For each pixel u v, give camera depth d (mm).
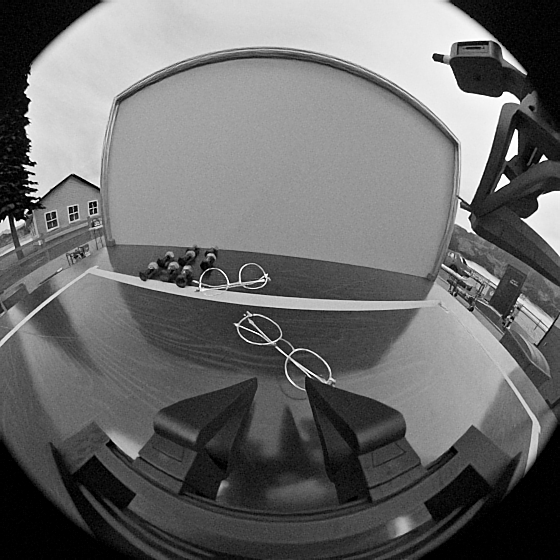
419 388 89
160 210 367
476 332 131
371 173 313
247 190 356
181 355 129
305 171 330
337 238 411
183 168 313
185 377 107
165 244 420
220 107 227
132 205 345
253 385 84
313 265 398
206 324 179
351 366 140
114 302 158
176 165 306
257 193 360
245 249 431
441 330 173
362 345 168
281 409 97
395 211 357
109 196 308
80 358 53
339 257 437
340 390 58
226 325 184
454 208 279
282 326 196
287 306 236
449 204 298
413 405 72
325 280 329
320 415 57
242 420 57
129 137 212
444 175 248
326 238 412
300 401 105
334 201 363
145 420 51
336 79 160
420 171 273
